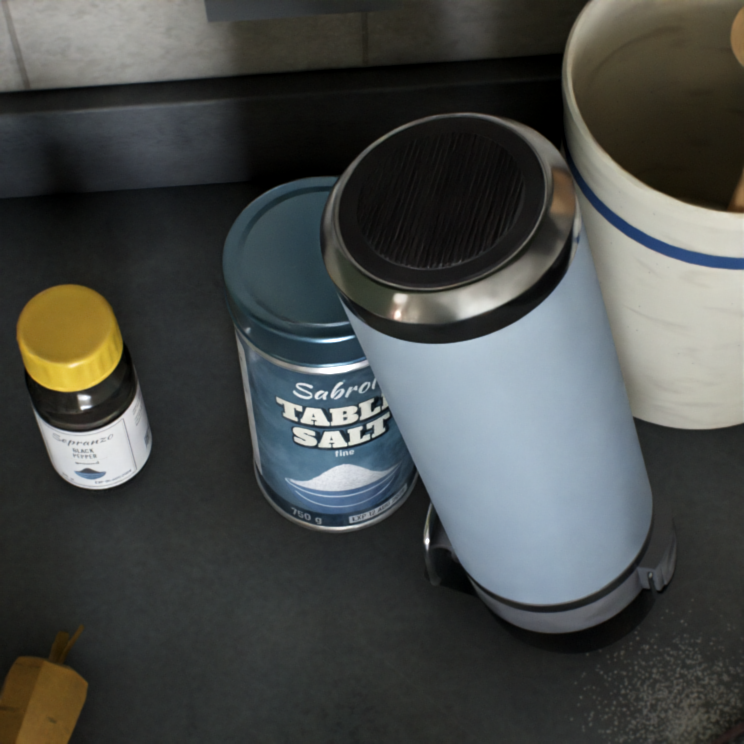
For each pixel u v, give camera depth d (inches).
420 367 22.60
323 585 30.34
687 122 32.11
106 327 28.16
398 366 22.86
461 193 22.17
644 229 27.26
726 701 29.16
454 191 22.25
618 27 29.27
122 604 30.23
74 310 28.34
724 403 30.77
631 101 31.21
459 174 22.37
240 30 31.79
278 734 29.03
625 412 25.67
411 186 22.42
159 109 32.66
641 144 32.38
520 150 22.36
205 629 29.98
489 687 29.37
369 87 32.69
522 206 21.89
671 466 31.35
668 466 31.35
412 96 32.86
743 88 31.19
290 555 30.63
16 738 27.87
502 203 21.96
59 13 31.12
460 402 23.10
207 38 31.90
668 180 33.46
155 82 32.84
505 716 29.11
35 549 30.77
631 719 29.04
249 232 26.76
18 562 30.66
